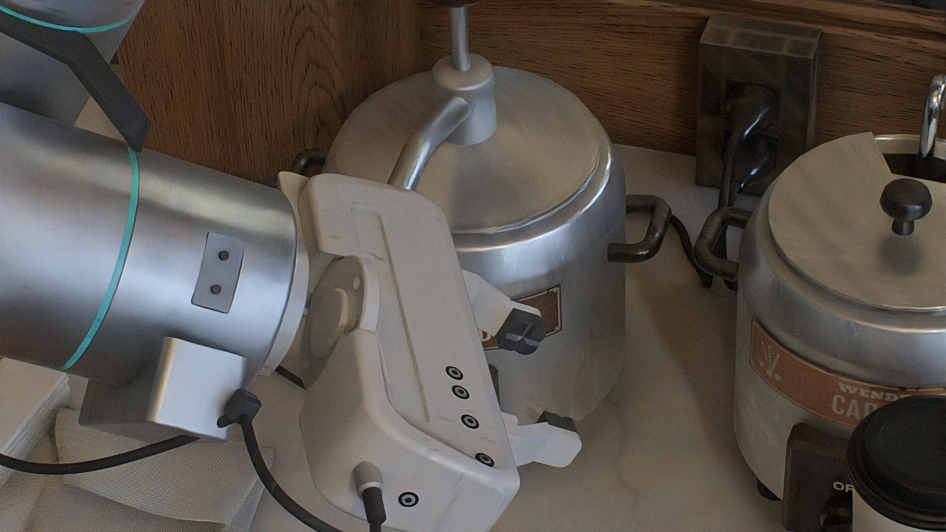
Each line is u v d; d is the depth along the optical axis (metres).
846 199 1.169
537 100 1.239
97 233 0.839
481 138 1.199
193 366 0.855
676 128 1.475
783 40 1.378
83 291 0.840
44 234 0.830
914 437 1.056
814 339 1.128
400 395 0.891
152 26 1.373
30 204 0.828
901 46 1.374
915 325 1.107
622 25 1.432
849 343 1.118
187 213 0.861
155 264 0.849
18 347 0.854
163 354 0.852
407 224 0.993
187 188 0.869
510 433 0.917
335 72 1.351
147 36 1.380
